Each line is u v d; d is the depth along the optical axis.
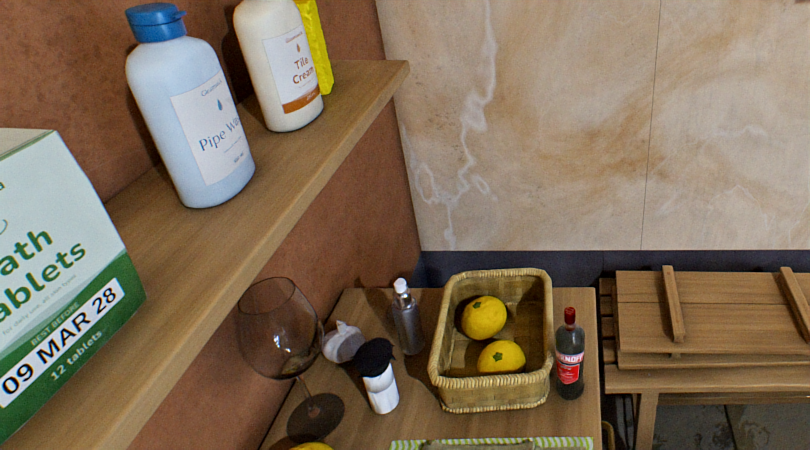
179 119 0.396
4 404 0.262
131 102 0.473
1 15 0.366
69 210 0.293
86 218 0.303
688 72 1.139
